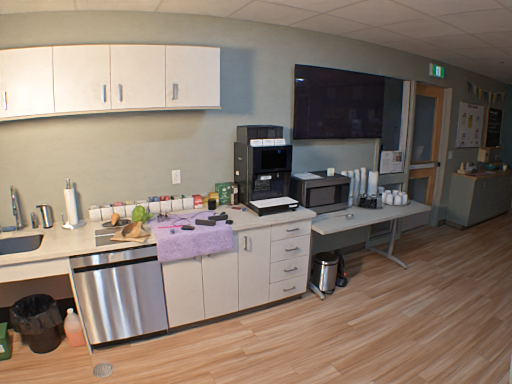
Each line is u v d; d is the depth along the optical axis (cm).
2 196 212.4
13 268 175.7
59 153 226.3
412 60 368.8
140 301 219.0
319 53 306.7
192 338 240.7
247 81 281.3
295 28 288.4
